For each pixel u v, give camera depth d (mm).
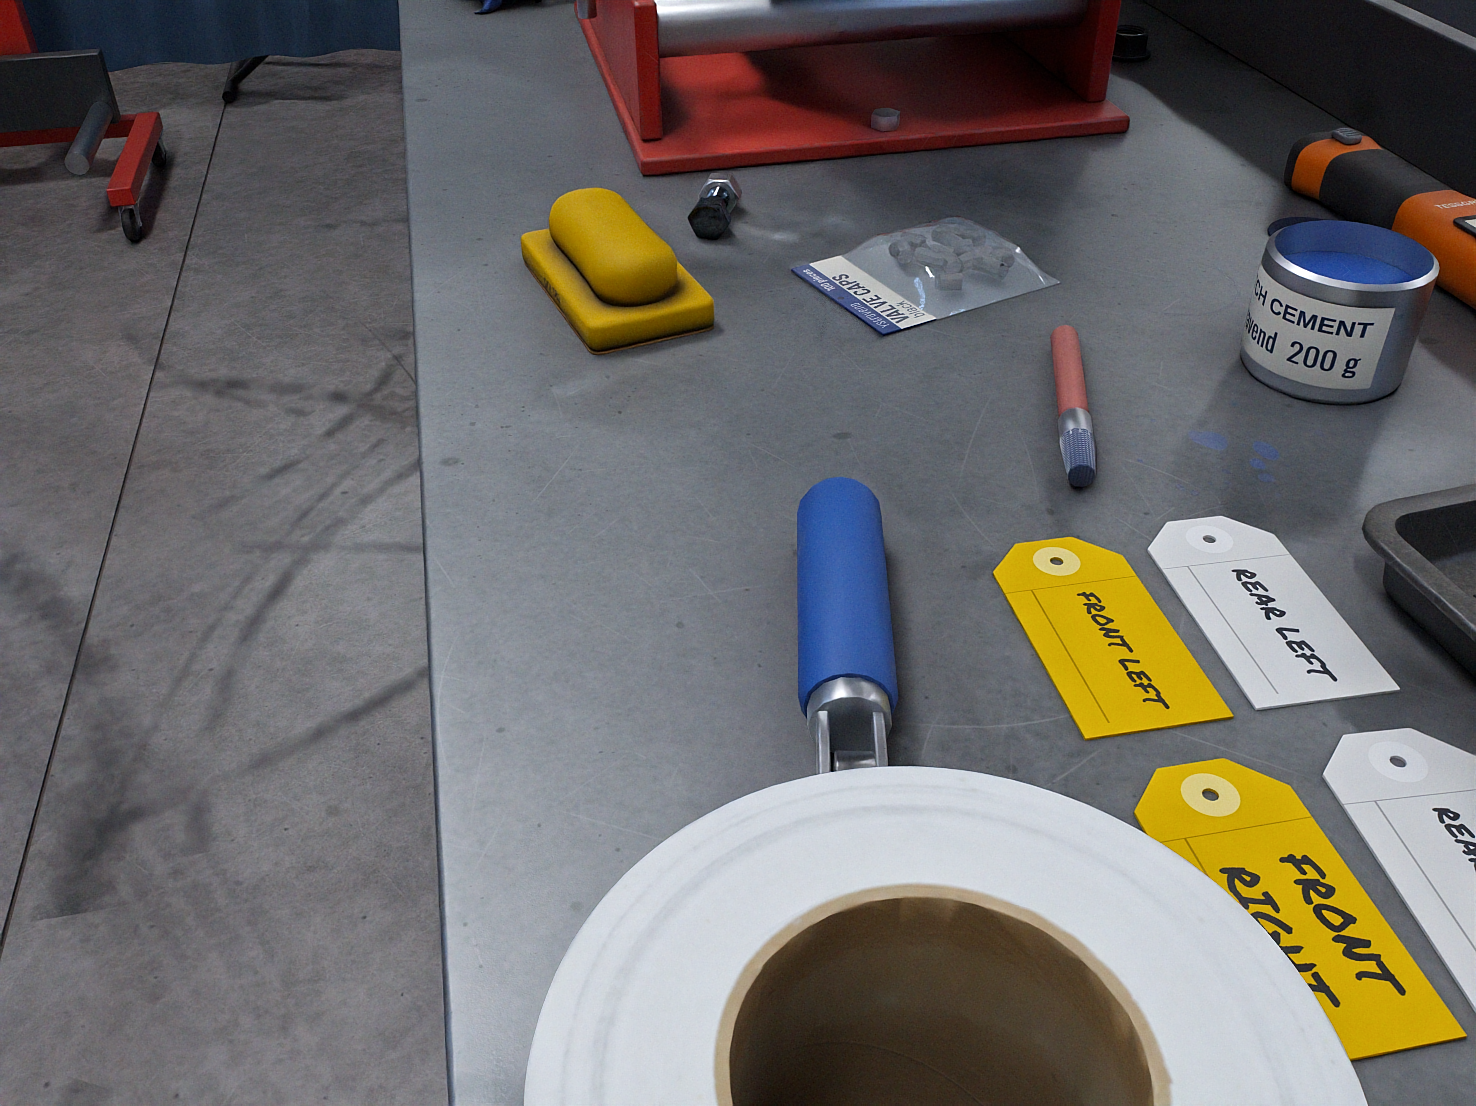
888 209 817
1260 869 412
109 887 1506
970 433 614
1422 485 577
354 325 2571
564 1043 251
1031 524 558
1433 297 717
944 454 600
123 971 1417
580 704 475
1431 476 582
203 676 1783
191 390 2382
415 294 733
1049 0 898
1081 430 586
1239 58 1037
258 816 1587
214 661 1807
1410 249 633
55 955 1434
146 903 1488
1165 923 270
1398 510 512
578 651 497
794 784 303
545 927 399
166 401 2352
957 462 595
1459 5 2602
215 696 1752
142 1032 1359
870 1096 324
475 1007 378
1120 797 437
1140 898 275
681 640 502
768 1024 279
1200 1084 242
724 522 561
